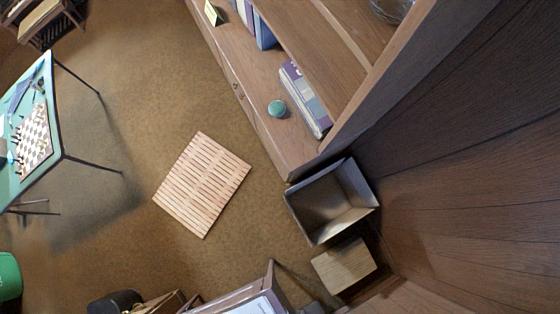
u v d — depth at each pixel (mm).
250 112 1415
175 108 1842
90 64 1944
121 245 1639
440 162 708
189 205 1688
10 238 1598
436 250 941
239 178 1725
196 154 1756
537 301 381
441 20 256
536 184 363
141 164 1759
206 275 1611
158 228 1671
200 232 1670
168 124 1818
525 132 359
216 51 1483
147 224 1675
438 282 1018
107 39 1995
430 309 989
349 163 1386
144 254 1631
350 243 1504
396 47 303
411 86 621
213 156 1771
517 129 379
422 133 736
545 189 338
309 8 756
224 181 1738
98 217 1676
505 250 516
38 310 1465
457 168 637
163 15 2030
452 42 391
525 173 391
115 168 1752
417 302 1122
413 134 786
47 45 1972
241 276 1613
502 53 339
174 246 1648
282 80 986
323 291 1591
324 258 1501
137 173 1746
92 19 2064
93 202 1699
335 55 720
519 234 449
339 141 912
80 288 1552
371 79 404
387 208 1283
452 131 597
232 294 1100
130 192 1718
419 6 225
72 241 1630
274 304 868
